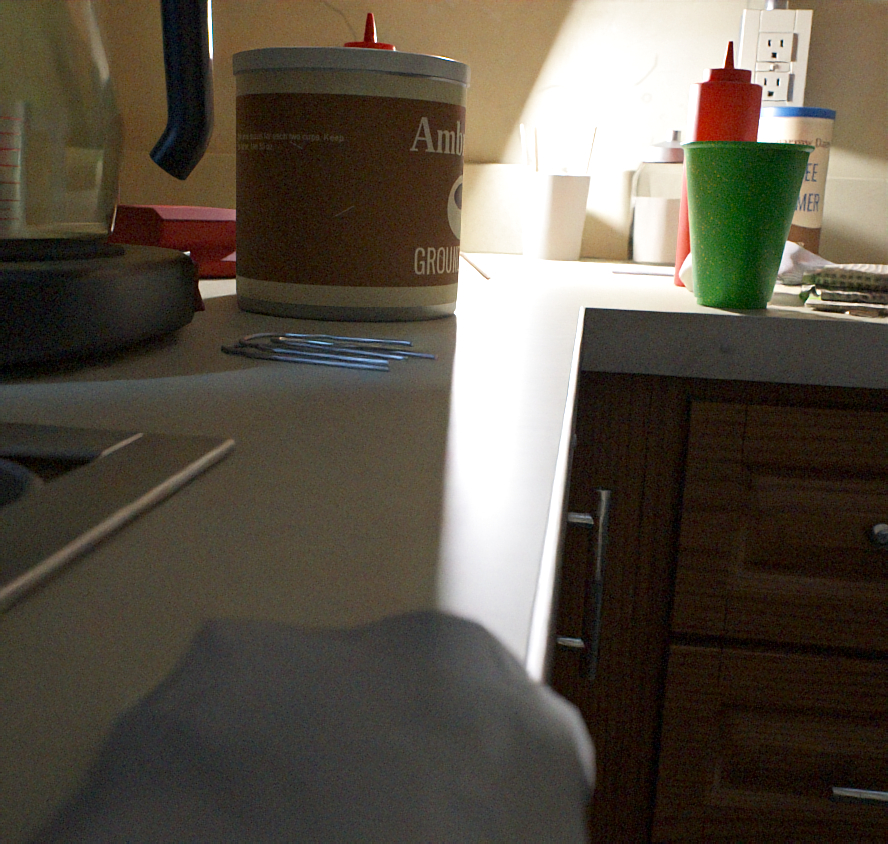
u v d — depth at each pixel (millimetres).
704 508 719
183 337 480
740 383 719
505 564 203
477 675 139
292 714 120
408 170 551
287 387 371
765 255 700
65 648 159
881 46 1176
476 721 125
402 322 567
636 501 745
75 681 148
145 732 121
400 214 554
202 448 264
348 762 112
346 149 539
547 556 206
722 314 671
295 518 225
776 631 730
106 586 184
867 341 662
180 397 346
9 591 171
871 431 694
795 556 722
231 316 562
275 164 550
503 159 1255
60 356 368
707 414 706
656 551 750
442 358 450
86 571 190
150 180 1295
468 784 112
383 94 537
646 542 750
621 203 1227
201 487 245
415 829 104
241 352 435
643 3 1199
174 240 769
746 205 687
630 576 756
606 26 1209
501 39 1227
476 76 1240
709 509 719
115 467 244
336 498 241
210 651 144
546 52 1224
